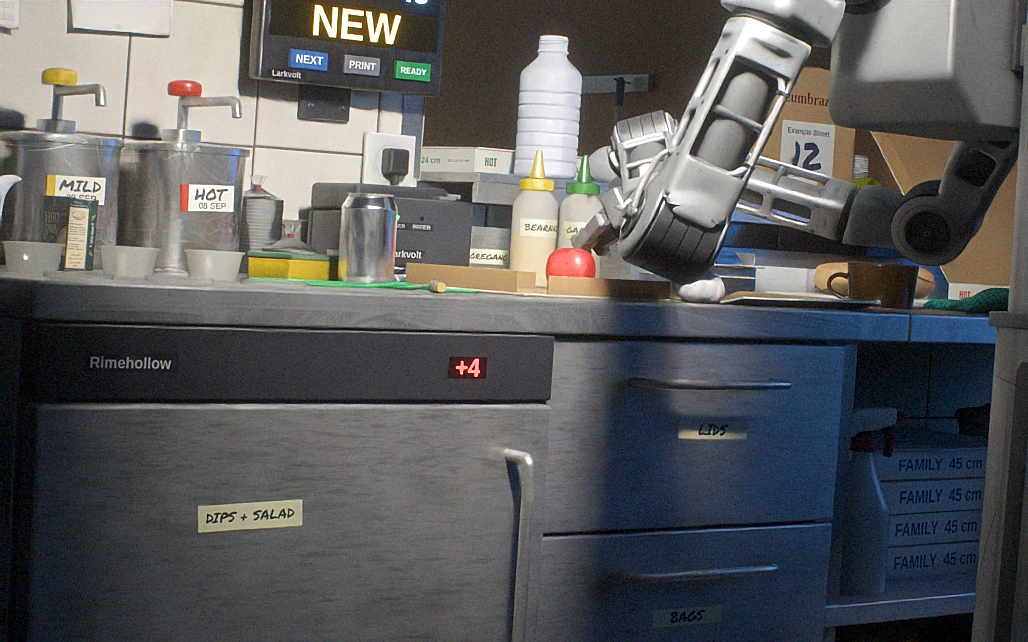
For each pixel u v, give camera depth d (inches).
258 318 84.82
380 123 120.67
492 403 92.42
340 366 86.88
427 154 127.60
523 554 91.05
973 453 121.54
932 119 84.63
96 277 87.55
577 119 123.23
